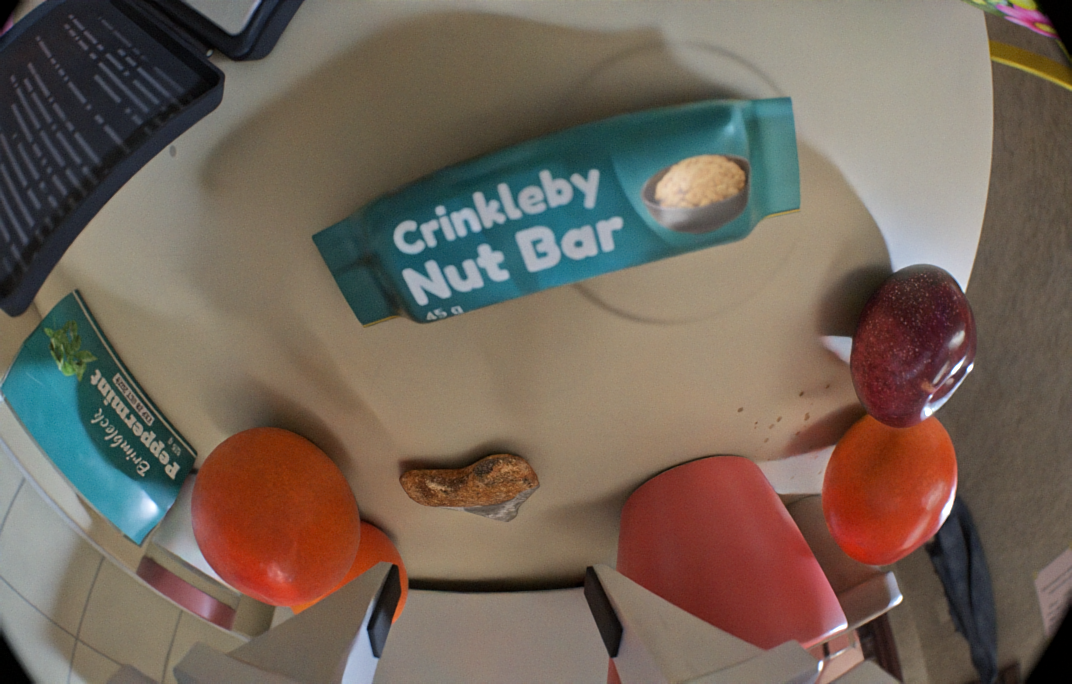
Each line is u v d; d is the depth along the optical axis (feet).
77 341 0.330
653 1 0.201
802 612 0.257
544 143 0.226
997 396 1.606
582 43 0.227
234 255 0.328
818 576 0.306
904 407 0.252
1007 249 1.330
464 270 0.268
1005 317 1.478
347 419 0.471
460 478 0.485
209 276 0.342
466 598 0.773
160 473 0.465
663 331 0.379
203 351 0.411
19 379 0.187
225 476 0.327
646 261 0.269
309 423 0.483
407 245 0.257
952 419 2.341
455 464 0.518
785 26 0.194
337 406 0.457
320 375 0.425
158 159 0.251
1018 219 1.096
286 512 0.338
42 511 0.268
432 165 0.286
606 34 0.222
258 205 0.298
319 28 0.208
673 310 0.363
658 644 0.195
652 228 0.246
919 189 0.253
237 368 0.426
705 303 0.358
